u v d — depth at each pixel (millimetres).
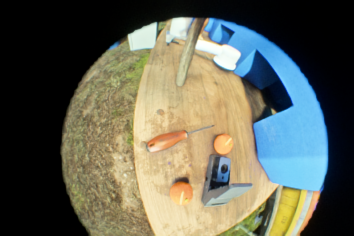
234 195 117
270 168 197
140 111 131
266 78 213
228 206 182
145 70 133
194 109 169
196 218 152
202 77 186
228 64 184
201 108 175
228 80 225
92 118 430
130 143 587
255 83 267
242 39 108
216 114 187
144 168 129
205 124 175
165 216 131
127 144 570
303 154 85
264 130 182
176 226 136
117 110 543
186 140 158
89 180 393
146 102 135
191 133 162
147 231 533
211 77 198
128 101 569
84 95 339
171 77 156
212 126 166
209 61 208
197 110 171
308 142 72
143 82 133
